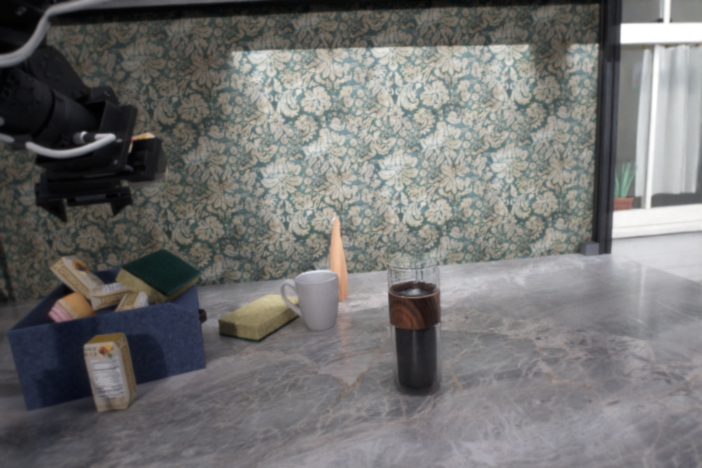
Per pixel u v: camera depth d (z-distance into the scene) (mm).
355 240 1106
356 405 511
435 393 526
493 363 591
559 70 1072
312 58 1013
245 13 980
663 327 664
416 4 1011
